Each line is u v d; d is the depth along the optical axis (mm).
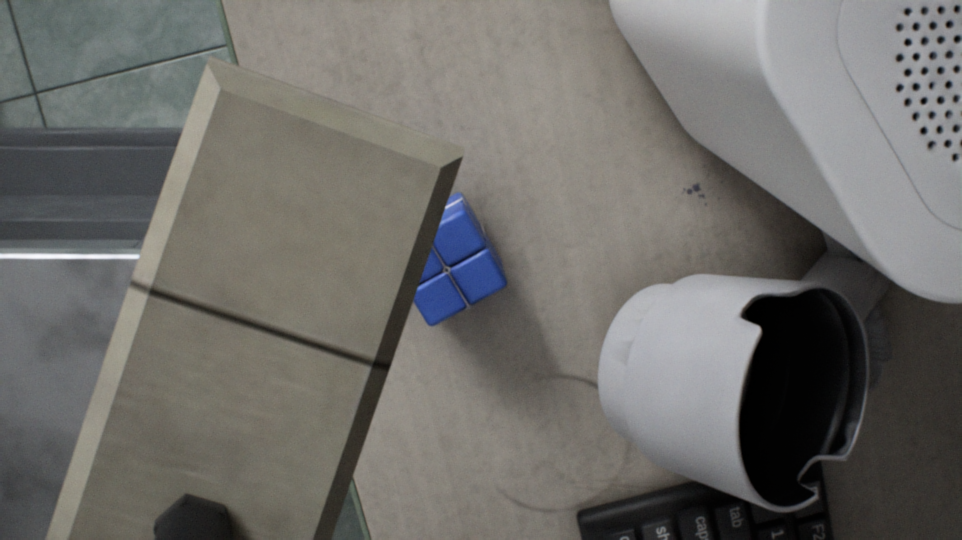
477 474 581
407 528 587
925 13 288
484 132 535
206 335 187
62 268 638
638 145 540
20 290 640
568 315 561
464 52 525
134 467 186
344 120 192
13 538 680
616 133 538
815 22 285
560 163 541
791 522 585
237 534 190
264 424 190
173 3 1232
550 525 591
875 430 587
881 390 581
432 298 513
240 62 520
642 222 551
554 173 542
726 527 576
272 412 190
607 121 537
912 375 580
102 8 1229
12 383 654
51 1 1224
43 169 1054
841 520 600
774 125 316
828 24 286
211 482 189
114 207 1013
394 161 192
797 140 300
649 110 536
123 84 1252
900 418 586
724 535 577
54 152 1051
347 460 195
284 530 192
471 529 589
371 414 197
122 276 641
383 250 192
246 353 189
